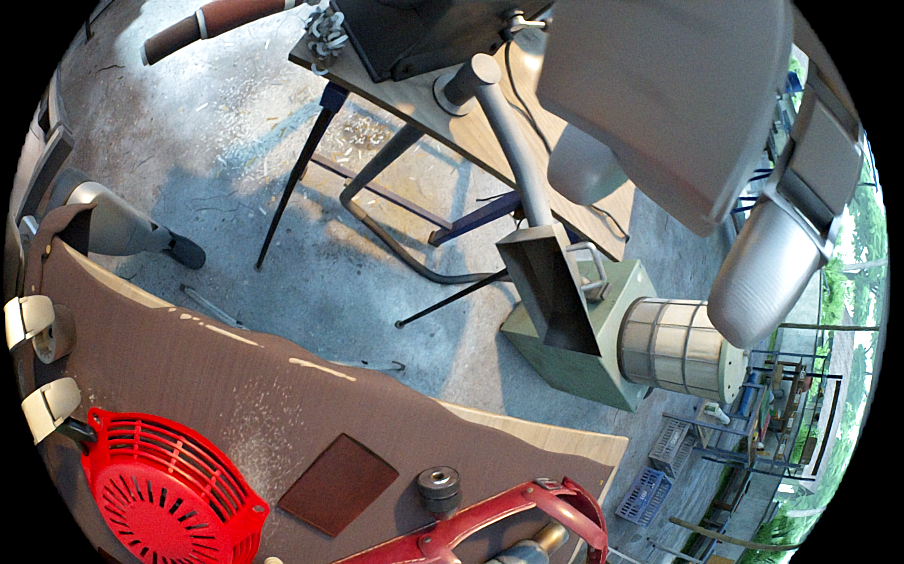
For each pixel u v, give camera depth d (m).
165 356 0.223
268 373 0.265
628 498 1.952
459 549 0.353
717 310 0.065
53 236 0.158
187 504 0.182
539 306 0.445
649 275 1.987
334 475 0.275
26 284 0.131
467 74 0.370
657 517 2.359
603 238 0.579
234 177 0.964
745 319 0.059
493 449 0.372
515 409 1.483
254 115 0.979
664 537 2.564
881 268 5.123
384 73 0.376
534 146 0.504
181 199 0.882
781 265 0.053
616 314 1.034
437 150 1.299
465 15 0.308
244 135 0.971
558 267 0.447
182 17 0.788
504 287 1.445
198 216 0.913
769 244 0.055
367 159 1.169
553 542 0.372
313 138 0.505
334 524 0.276
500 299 1.435
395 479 0.302
